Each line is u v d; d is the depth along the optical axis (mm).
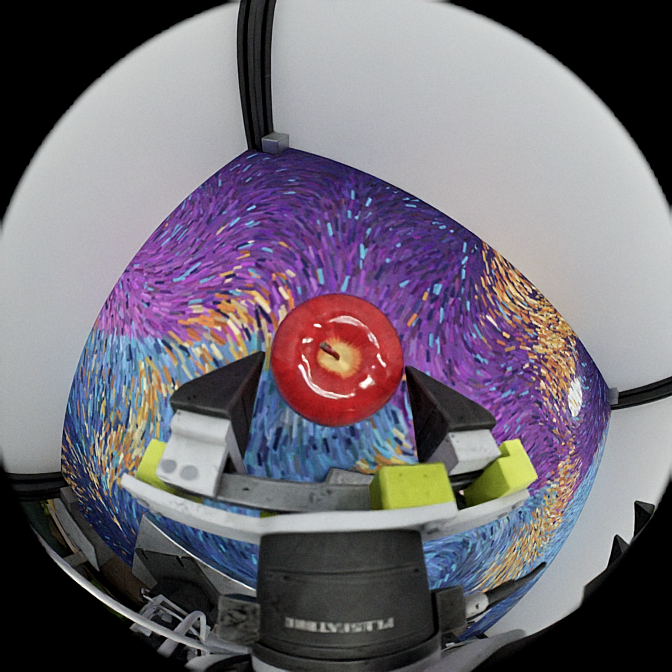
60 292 136
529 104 78
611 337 237
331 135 290
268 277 275
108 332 232
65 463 153
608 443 267
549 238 233
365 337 119
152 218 255
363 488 69
